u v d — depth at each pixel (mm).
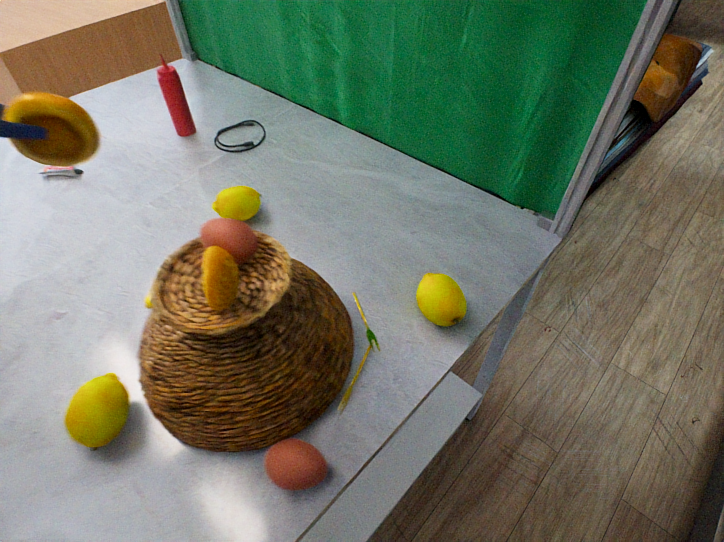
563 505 1300
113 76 1848
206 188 953
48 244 836
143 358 554
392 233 838
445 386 1338
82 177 996
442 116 901
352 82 1024
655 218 2223
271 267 549
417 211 883
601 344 1697
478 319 691
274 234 842
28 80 1603
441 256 792
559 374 1609
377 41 907
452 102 864
